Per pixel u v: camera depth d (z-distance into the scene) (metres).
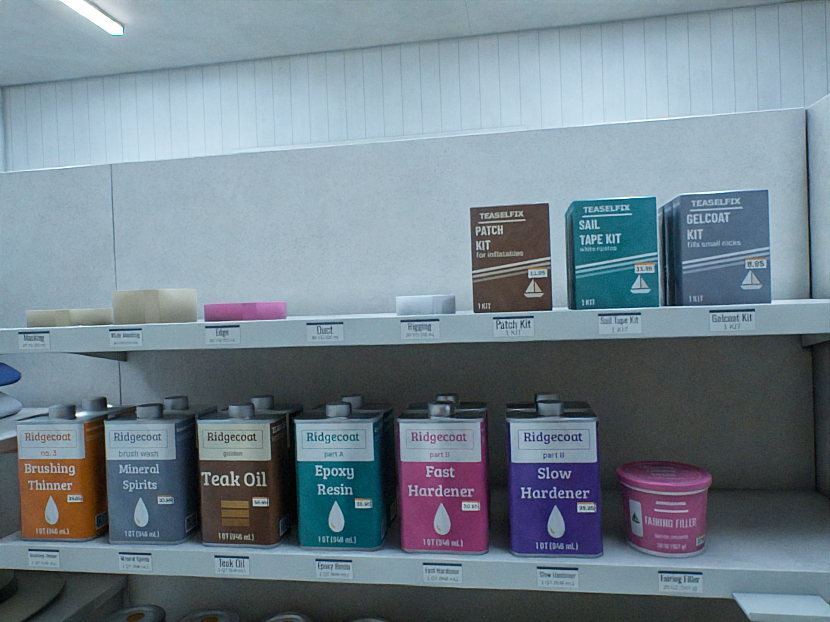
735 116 0.963
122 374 1.147
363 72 4.272
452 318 0.737
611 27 3.995
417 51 4.207
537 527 0.740
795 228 0.952
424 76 4.203
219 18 3.757
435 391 1.050
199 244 1.116
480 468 0.754
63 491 0.847
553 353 1.016
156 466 0.823
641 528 0.742
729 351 0.972
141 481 0.826
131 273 1.140
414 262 1.052
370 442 0.775
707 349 0.977
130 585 1.153
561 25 4.025
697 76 3.915
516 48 4.097
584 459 0.731
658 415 0.991
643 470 0.781
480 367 1.037
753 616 0.636
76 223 1.156
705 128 0.971
